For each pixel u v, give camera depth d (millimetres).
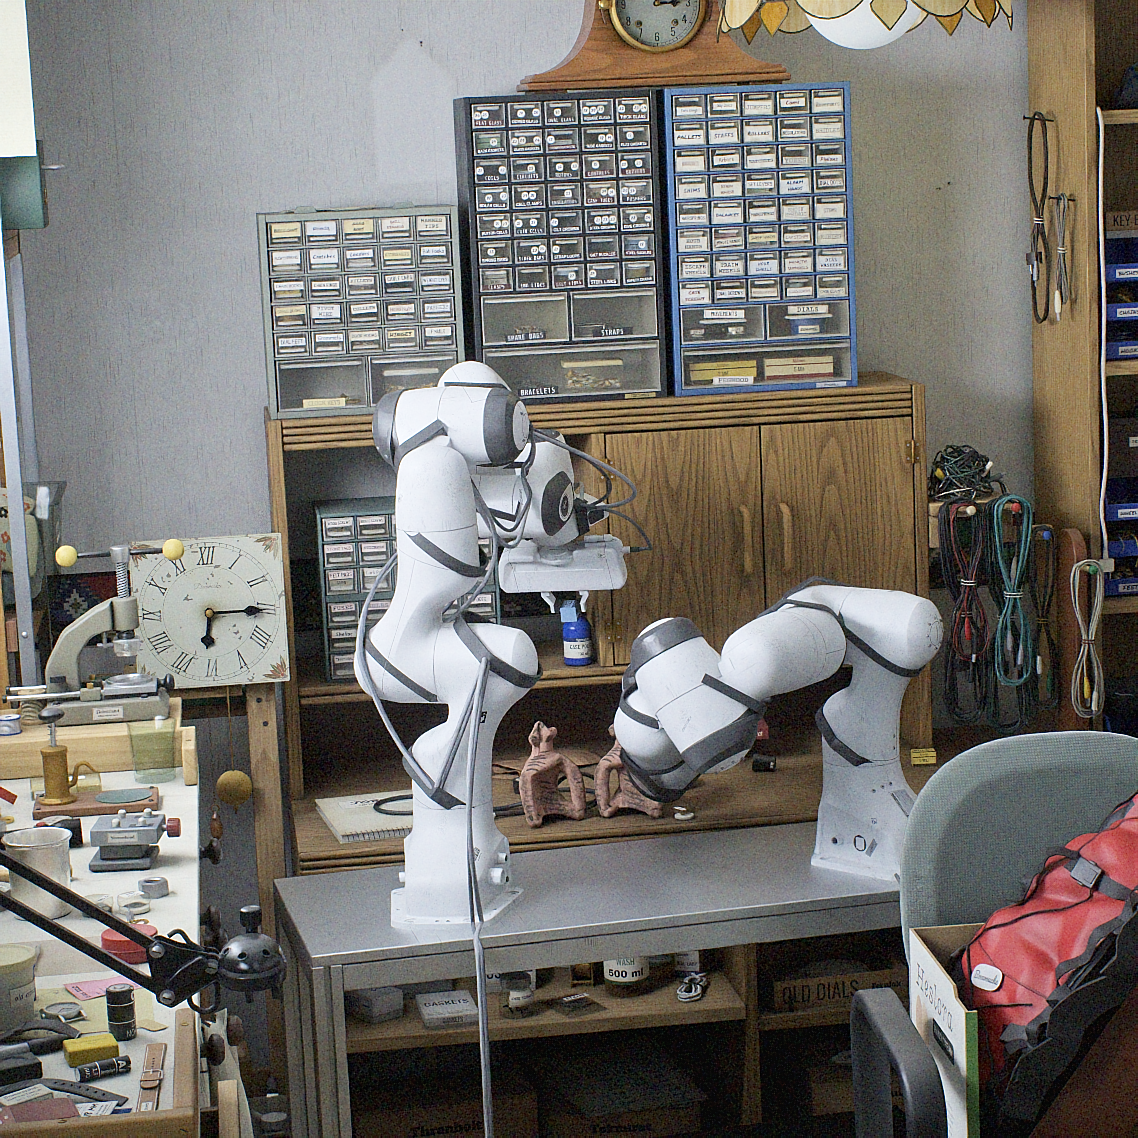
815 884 3698
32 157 3770
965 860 3267
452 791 3632
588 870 3819
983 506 4396
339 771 4520
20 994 2524
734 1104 4309
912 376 4669
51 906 2881
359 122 4472
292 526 4563
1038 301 4602
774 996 4194
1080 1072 3047
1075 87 4335
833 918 3642
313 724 4586
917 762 4372
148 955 2284
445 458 3568
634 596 4357
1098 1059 3046
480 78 4488
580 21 4495
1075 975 2996
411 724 4609
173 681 3662
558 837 4055
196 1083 2279
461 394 3631
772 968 4386
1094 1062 3046
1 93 3696
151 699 3622
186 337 4489
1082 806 3287
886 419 4367
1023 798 3277
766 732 4418
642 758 3657
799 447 4355
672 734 3569
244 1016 4688
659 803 4105
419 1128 4226
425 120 4486
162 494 4525
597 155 4436
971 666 4404
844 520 4385
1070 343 4445
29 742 3538
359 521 4480
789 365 4398
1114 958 2960
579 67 4262
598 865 3843
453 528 3571
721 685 3547
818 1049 4387
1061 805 3285
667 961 4365
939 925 3268
